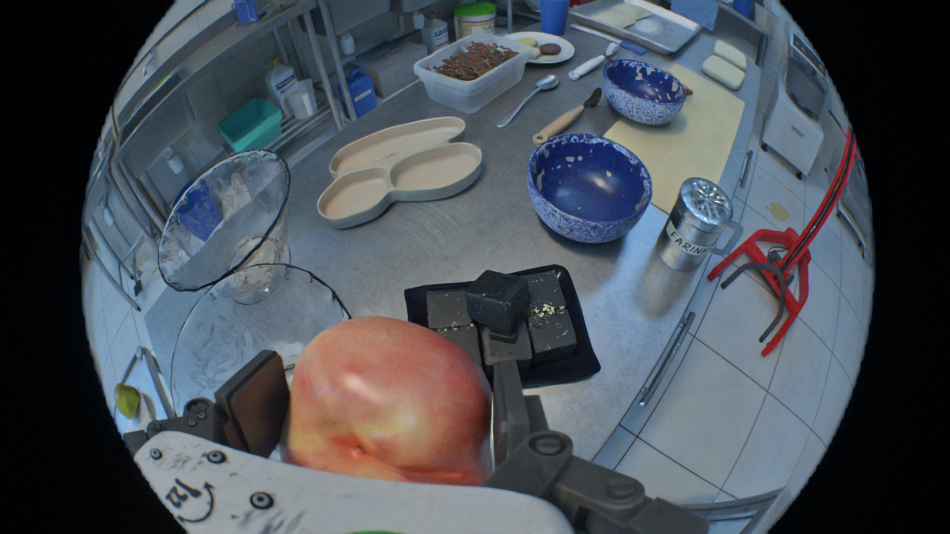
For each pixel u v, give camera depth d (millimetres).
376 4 1604
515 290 338
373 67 2060
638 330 397
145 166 1068
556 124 568
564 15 750
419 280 446
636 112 544
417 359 116
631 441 1093
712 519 445
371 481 60
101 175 828
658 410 1141
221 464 53
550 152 476
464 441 110
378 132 564
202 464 50
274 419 114
